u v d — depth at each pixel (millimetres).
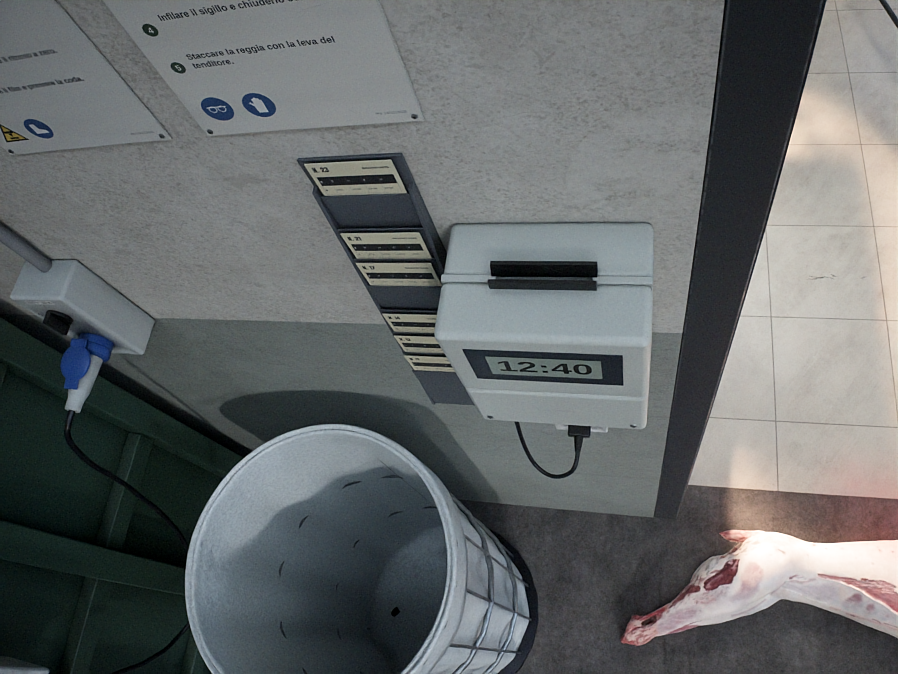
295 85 551
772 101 493
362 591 1889
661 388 1035
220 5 483
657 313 822
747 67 469
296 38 504
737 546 1764
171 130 633
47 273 919
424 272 760
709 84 489
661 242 685
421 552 2011
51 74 573
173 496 1601
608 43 471
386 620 1952
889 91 2289
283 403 1408
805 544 1675
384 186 654
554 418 823
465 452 1549
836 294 2041
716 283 739
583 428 1088
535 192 642
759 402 1966
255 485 1272
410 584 1979
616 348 618
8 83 590
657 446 1302
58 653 1262
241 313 1010
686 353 911
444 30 483
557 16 457
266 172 675
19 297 916
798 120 2328
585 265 635
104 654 1382
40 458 1224
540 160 599
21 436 1182
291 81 547
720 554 1825
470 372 726
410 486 1571
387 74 526
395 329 884
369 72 526
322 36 499
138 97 594
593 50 479
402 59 514
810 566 1645
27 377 1167
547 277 657
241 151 649
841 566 1620
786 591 1661
